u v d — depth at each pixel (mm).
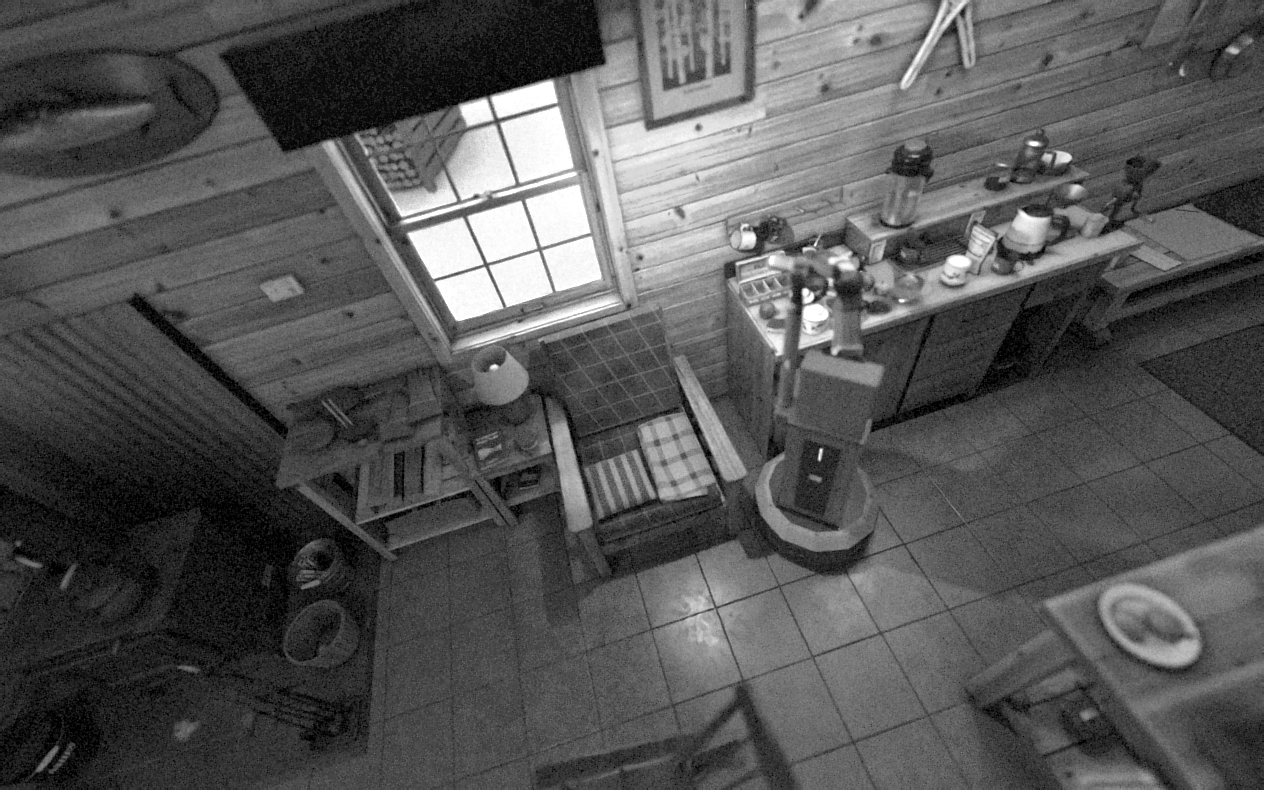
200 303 1950
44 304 1811
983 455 2660
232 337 2085
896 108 2118
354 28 1429
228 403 2265
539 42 1561
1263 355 2768
